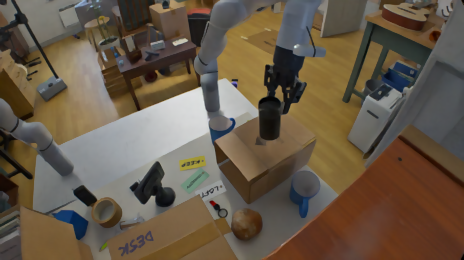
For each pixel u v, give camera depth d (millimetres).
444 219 181
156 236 561
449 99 898
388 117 1382
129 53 1986
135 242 551
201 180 823
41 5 3566
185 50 2076
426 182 212
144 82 2625
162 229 574
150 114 1292
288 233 665
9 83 2018
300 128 750
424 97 1014
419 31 1290
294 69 502
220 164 868
